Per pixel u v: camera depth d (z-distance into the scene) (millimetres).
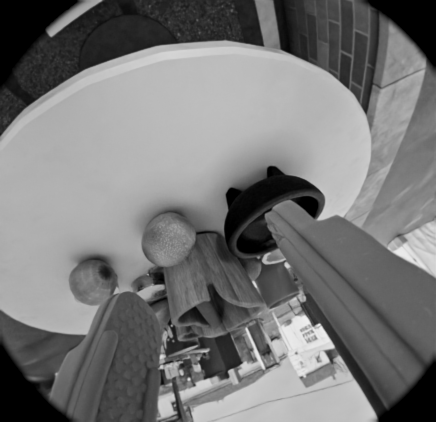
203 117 184
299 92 200
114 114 154
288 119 220
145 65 137
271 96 192
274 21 977
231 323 334
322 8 764
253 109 196
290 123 226
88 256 263
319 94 210
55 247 229
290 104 207
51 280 270
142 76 142
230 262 291
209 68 155
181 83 156
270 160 258
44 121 136
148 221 258
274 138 234
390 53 610
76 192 190
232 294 253
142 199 228
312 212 278
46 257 235
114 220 235
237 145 222
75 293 233
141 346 74
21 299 275
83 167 175
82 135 155
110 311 71
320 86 202
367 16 603
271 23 981
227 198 269
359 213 1661
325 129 253
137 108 157
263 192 218
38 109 131
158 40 903
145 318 86
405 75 709
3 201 164
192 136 194
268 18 958
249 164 250
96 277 241
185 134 190
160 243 216
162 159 200
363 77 805
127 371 62
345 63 850
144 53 141
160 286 352
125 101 150
